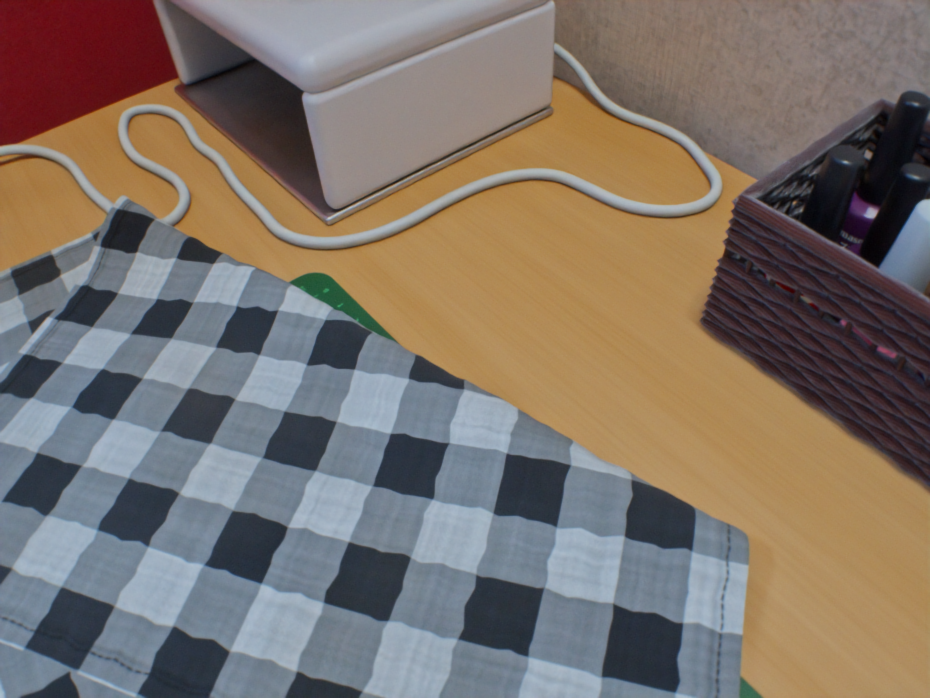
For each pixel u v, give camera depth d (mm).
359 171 345
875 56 298
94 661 208
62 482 253
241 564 229
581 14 427
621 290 314
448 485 245
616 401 273
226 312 305
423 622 214
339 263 335
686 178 368
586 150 389
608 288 315
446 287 320
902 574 219
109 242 337
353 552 230
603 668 202
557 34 453
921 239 216
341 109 317
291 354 286
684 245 332
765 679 201
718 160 378
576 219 349
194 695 201
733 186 362
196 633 214
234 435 264
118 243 336
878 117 291
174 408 274
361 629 213
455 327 303
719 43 361
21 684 204
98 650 210
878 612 211
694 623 209
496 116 385
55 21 603
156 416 272
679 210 343
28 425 271
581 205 356
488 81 366
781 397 270
